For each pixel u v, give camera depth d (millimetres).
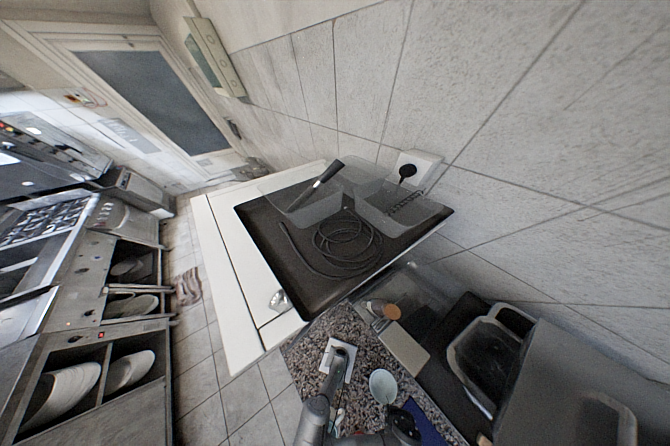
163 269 1825
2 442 561
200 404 1065
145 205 2117
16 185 1419
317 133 599
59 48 1451
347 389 623
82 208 1531
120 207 1793
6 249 1172
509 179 248
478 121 231
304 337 749
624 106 148
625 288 227
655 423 191
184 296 1584
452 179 317
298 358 695
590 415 197
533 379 220
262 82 671
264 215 374
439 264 544
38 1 1165
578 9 136
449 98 240
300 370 667
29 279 1005
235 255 327
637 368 283
